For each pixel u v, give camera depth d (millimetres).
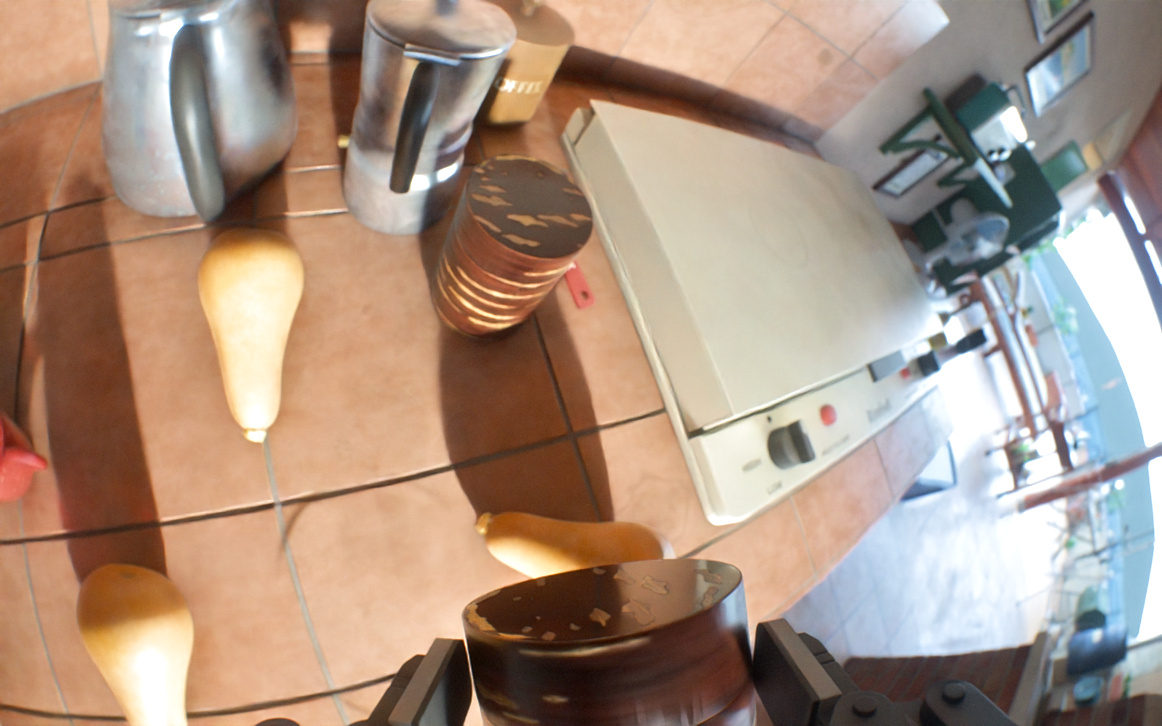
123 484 175
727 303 355
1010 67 644
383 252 314
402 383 285
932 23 509
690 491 348
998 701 684
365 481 250
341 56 373
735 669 88
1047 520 3657
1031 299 5509
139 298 216
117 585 122
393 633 221
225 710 154
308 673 188
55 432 156
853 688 69
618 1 428
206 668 159
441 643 98
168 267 233
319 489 236
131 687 103
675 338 352
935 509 2152
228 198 263
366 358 280
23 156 173
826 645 1422
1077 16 428
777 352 361
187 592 173
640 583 121
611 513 312
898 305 540
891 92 709
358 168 273
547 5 411
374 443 262
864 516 436
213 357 232
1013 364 3476
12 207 162
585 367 352
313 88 342
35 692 76
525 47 334
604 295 389
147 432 194
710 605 89
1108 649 1695
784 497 393
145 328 213
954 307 3779
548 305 360
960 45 575
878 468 481
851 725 54
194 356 225
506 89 372
